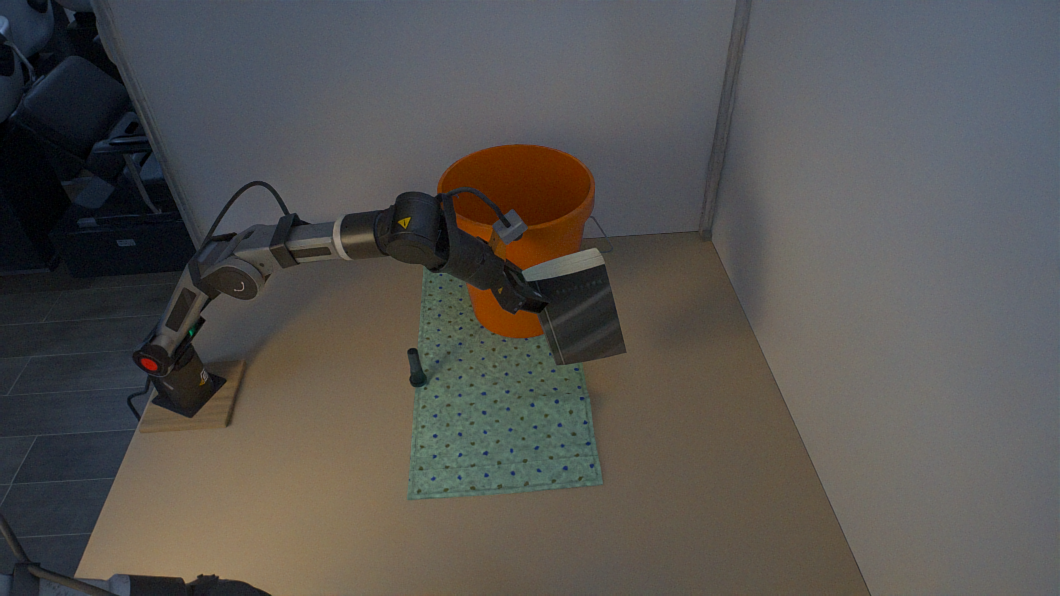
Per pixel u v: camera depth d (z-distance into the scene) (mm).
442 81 1202
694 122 1297
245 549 939
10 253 2787
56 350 2514
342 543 944
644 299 1312
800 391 1052
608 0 1131
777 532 941
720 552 922
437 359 1200
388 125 1250
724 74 1234
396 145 1279
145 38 1107
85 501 2023
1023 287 576
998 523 624
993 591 634
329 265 1413
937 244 691
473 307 1245
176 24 1097
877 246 805
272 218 1364
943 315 689
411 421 1103
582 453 1045
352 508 986
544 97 1238
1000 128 589
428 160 1306
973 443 654
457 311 1292
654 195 1402
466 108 1240
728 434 1069
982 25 600
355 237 813
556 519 966
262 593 631
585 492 998
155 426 1090
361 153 1284
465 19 1133
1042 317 556
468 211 1231
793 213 1033
